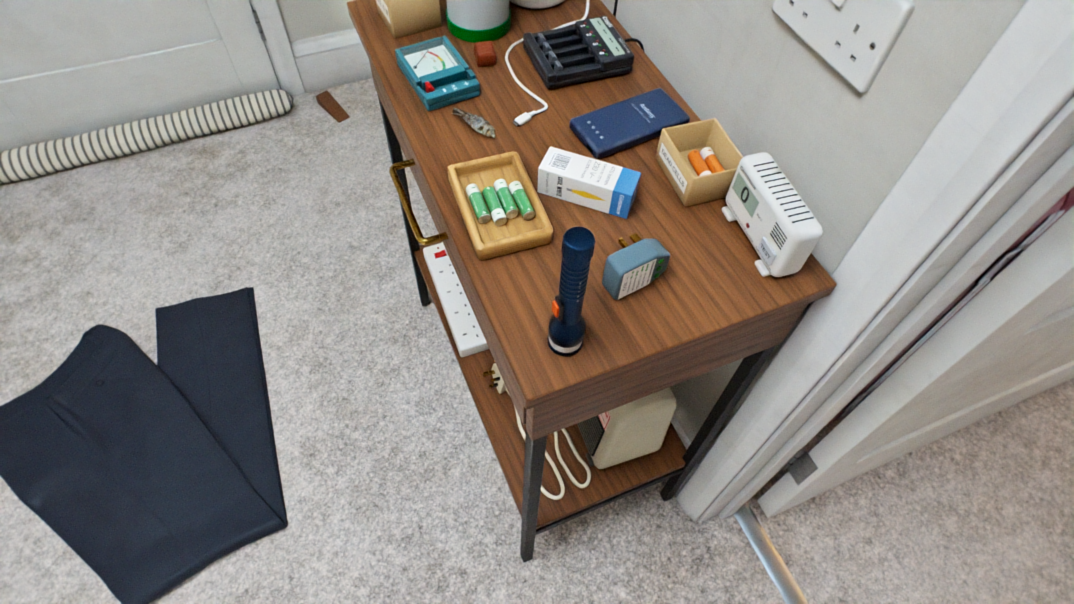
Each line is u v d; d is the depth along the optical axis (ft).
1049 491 4.473
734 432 3.289
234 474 4.305
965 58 1.631
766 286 2.209
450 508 4.296
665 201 2.416
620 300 2.160
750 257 2.278
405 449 4.517
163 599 3.938
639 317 2.124
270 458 4.419
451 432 4.597
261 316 5.094
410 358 4.921
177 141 6.125
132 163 5.992
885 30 1.783
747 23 2.334
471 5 2.787
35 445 4.366
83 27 5.423
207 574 4.023
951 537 4.277
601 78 2.814
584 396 2.211
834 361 2.441
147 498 4.166
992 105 1.542
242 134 6.248
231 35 5.916
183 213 5.668
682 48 2.762
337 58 6.444
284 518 4.199
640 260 2.052
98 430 4.462
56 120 5.903
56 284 5.212
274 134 6.260
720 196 2.417
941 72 1.701
